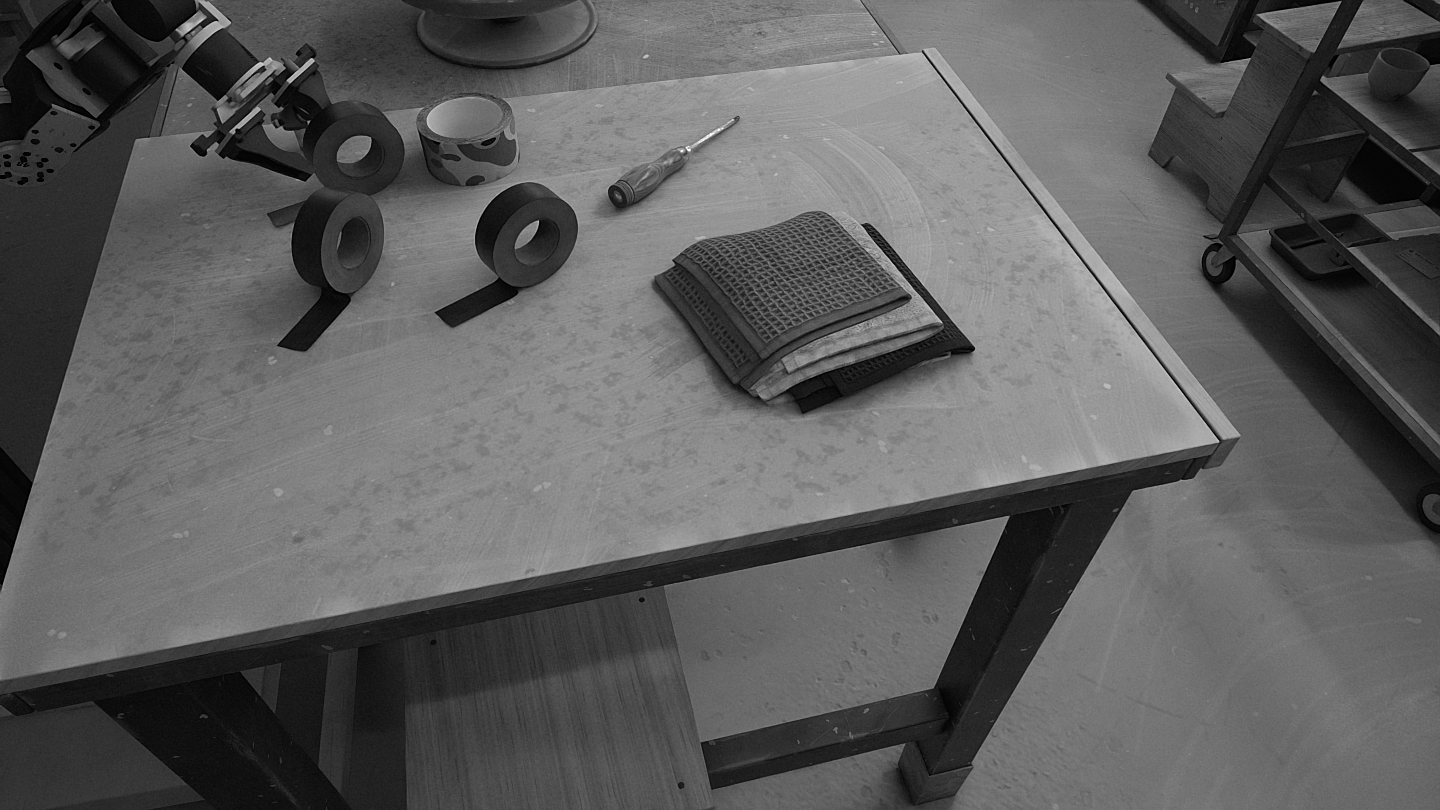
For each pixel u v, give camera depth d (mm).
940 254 940
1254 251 2173
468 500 732
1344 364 1946
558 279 906
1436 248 1938
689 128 1084
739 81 1155
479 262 921
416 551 701
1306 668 1647
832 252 861
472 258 925
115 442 765
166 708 759
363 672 1614
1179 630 1692
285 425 779
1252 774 1522
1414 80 1830
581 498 735
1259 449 1976
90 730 1065
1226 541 1821
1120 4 3318
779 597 1724
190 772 847
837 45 1255
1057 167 2648
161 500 727
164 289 888
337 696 1442
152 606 667
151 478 741
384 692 1591
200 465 751
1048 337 863
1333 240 1952
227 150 889
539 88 1171
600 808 1127
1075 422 795
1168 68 3025
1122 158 2683
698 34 1269
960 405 806
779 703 1589
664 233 955
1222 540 1822
